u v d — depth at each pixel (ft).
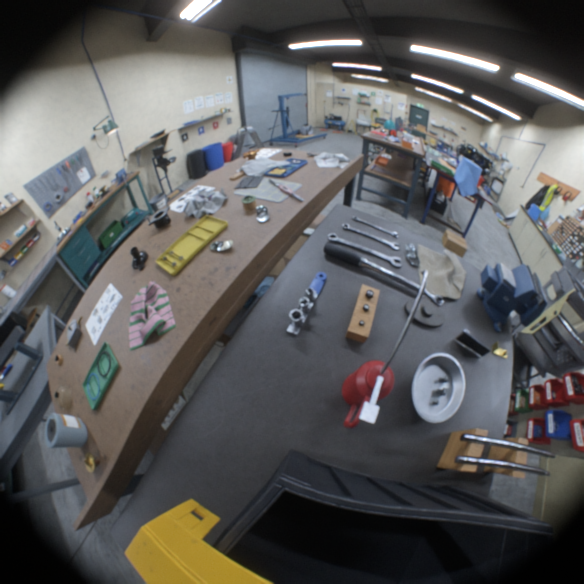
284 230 1.801
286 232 1.851
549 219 3.917
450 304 1.497
